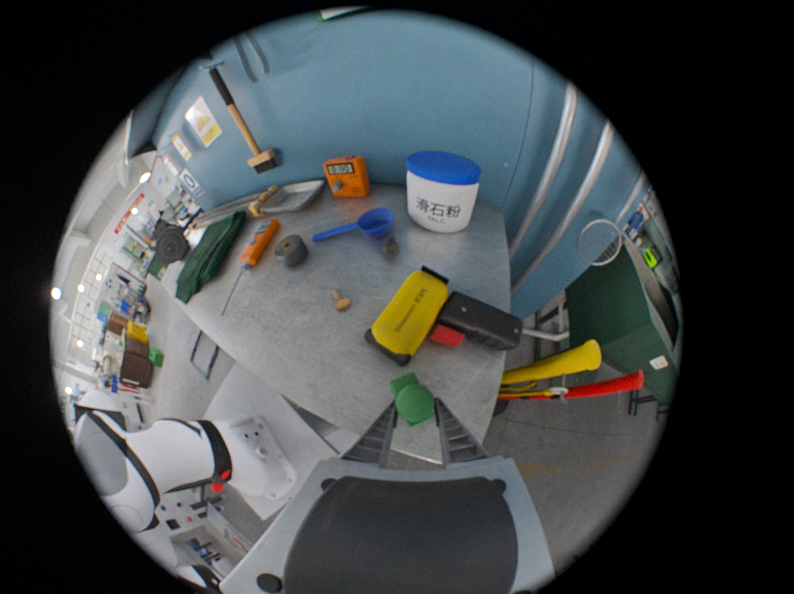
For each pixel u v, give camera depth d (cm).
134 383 107.0
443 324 17.7
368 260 24.8
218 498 69.7
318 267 26.0
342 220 29.4
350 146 25.3
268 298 25.9
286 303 24.7
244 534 59.6
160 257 32.4
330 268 25.5
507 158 15.3
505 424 75.3
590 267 31.8
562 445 54.3
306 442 29.2
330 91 12.9
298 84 10.6
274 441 29.2
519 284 35.4
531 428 68.8
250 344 23.5
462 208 19.5
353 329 21.4
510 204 23.1
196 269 31.8
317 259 26.7
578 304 40.6
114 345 75.2
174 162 23.7
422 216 23.3
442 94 9.8
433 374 18.0
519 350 88.5
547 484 45.6
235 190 43.7
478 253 22.3
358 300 22.7
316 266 26.2
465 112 11.4
